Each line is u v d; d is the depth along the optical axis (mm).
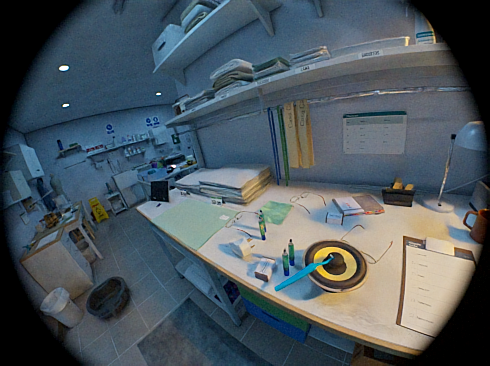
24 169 1312
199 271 1177
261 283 401
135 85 2434
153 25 1135
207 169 1388
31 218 1368
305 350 716
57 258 1106
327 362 617
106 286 1235
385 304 255
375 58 357
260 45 782
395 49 300
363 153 714
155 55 1019
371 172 725
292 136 657
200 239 630
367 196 643
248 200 833
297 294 348
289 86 726
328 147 819
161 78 2534
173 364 713
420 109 479
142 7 860
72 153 2776
